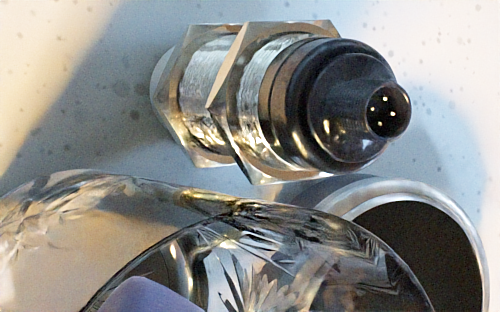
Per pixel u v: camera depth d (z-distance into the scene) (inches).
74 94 8.89
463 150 11.40
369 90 6.45
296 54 6.95
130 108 9.19
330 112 6.74
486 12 11.43
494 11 11.50
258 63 7.27
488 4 11.44
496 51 11.56
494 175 11.69
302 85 6.74
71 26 8.83
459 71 11.28
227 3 9.65
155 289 2.77
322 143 6.73
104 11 8.99
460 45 11.26
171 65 8.41
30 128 8.70
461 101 11.33
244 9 9.75
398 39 10.79
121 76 9.12
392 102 6.76
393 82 6.53
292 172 7.68
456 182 11.38
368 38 10.57
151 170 9.35
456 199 11.40
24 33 8.61
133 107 9.20
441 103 11.17
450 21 11.16
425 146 11.10
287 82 6.78
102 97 9.04
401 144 10.91
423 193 9.85
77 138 8.94
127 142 9.20
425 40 10.99
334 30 7.82
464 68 11.32
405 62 10.86
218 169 9.72
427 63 11.02
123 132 9.17
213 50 8.19
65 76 8.84
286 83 6.79
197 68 8.19
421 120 11.04
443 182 11.27
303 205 9.76
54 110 8.81
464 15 11.26
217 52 8.08
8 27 8.54
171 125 8.43
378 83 6.49
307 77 6.76
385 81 6.52
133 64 9.17
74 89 8.89
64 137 8.87
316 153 6.84
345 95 6.64
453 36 11.20
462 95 11.33
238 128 7.41
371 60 6.89
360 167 7.06
